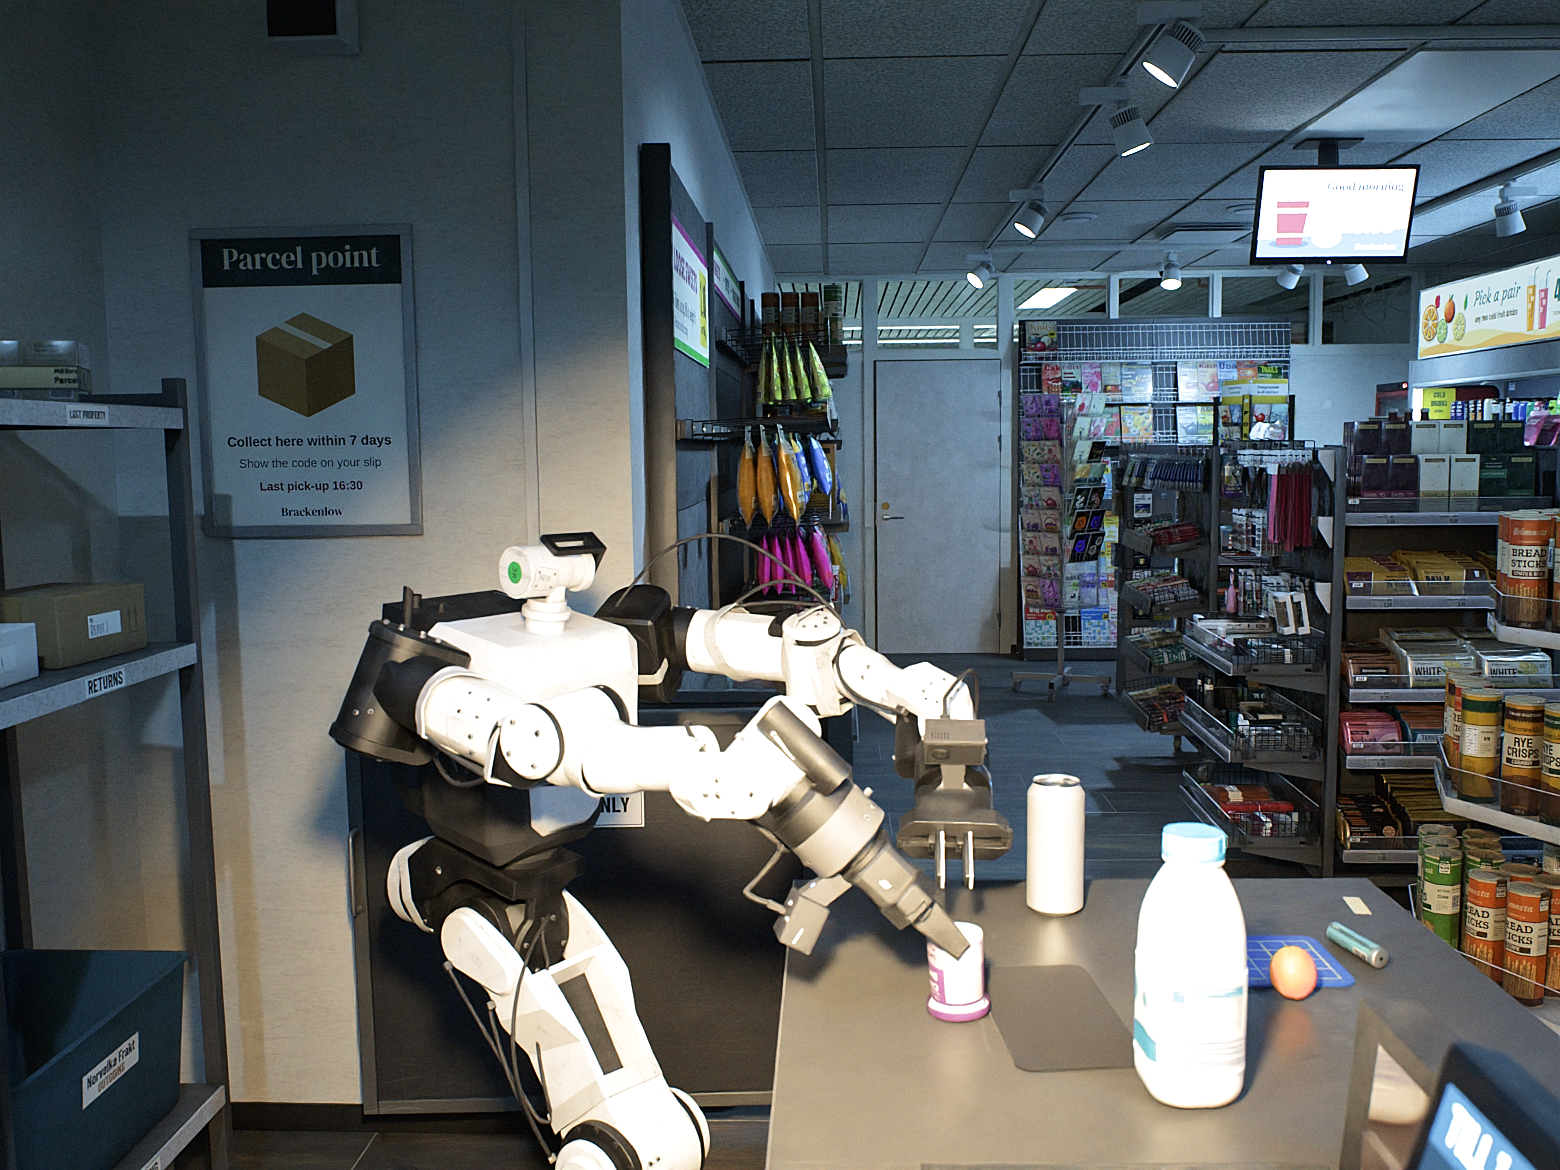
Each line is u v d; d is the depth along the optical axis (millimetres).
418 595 1750
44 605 1951
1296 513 3958
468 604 1801
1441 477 3916
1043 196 5703
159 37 2607
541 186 2612
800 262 8360
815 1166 1002
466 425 2667
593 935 1810
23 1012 2270
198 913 2293
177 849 2785
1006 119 4731
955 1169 995
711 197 4487
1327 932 1431
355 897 2574
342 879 2778
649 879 2643
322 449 2670
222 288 2643
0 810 2287
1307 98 4455
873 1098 1107
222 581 2720
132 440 2695
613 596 1894
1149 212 6671
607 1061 1748
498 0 2577
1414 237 7535
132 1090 2090
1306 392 9000
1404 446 4042
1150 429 8955
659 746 1303
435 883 1795
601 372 2646
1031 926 1499
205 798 2281
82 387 1959
